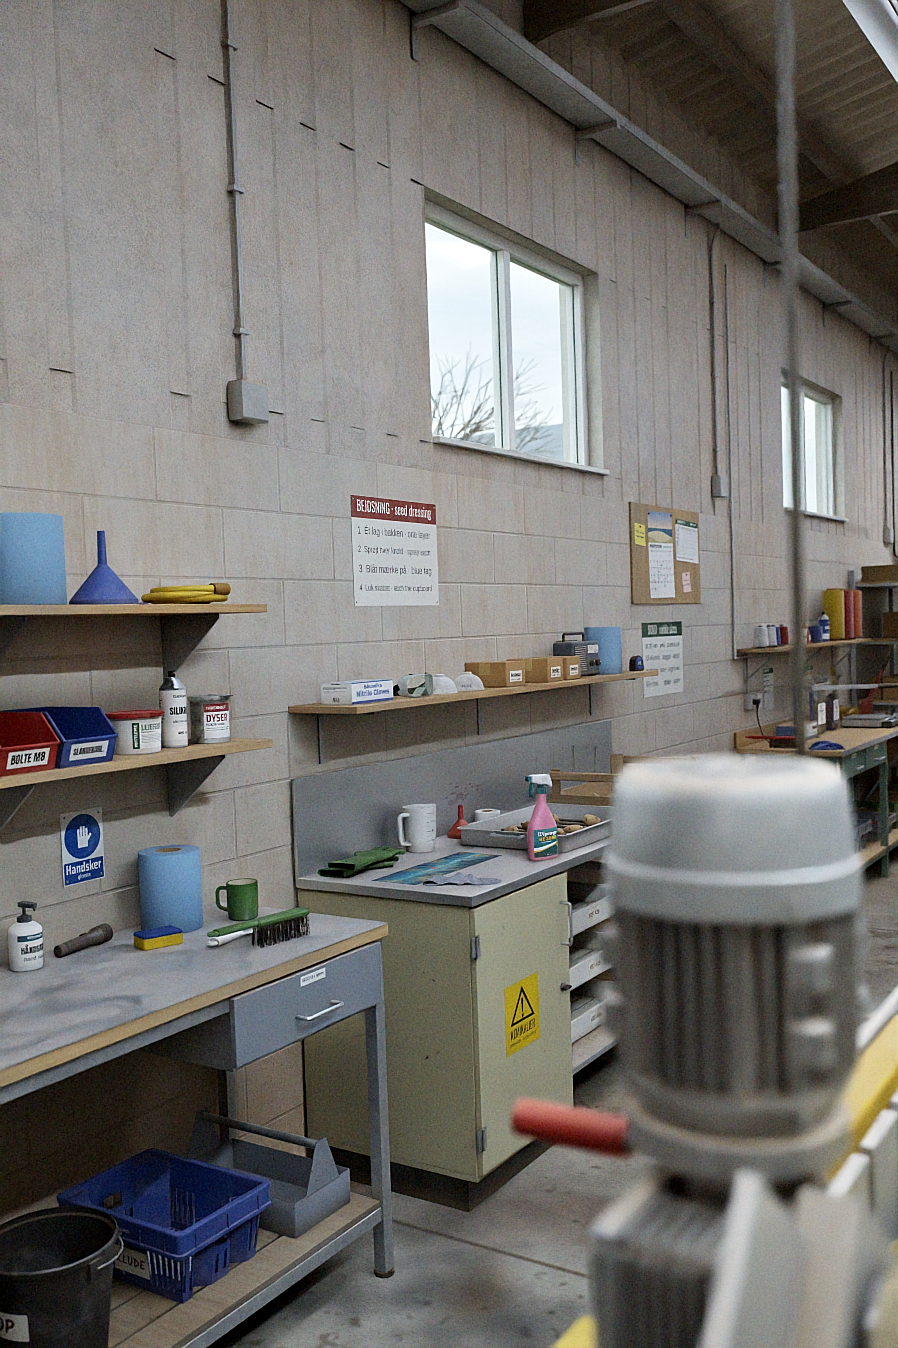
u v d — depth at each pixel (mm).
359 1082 3650
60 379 3020
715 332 6693
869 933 6326
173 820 3322
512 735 4865
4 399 2883
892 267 9545
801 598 829
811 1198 645
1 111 2874
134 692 3207
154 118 3277
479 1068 3423
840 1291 612
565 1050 3854
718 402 6793
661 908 669
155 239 3277
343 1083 3683
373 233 4100
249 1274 2786
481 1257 3217
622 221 5748
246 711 3567
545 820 3872
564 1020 3849
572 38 5325
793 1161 666
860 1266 629
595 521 5497
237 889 3184
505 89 4839
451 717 4490
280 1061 3687
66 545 3024
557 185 5204
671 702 6219
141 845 3225
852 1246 622
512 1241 3295
